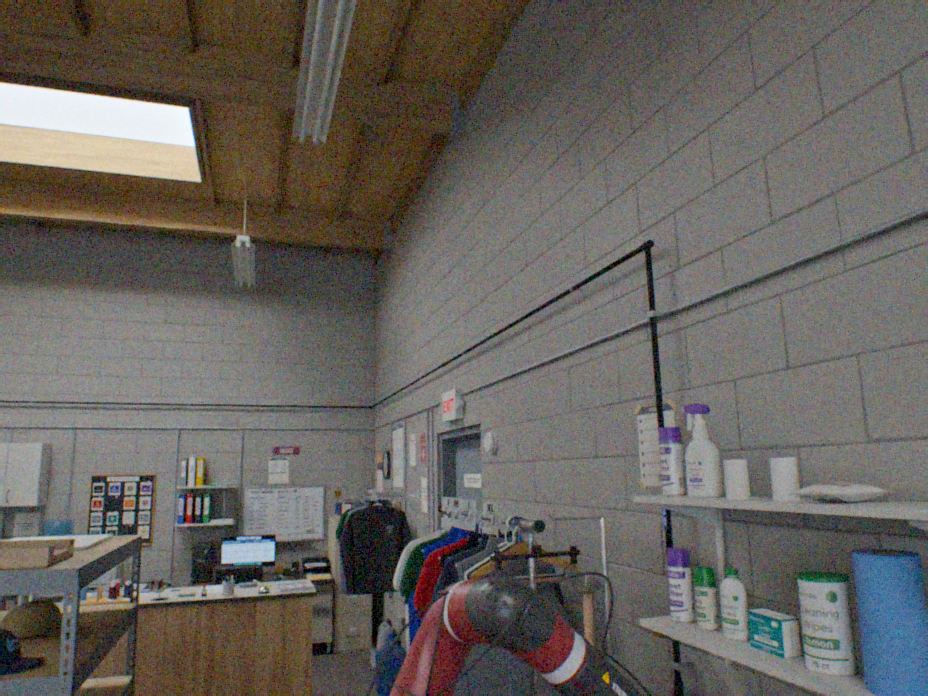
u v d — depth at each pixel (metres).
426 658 1.030
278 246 7.378
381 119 4.227
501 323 3.598
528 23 3.380
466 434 4.216
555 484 2.877
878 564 1.179
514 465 3.343
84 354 6.517
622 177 2.428
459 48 4.028
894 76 1.364
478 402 3.923
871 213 1.410
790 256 1.632
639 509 2.240
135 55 3.761
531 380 3.178
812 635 1.318
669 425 2.091
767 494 1.677
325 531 6.984
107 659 3.994
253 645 4.284
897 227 1.349
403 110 4.277
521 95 3.439
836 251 1.498
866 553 1.221
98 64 3.681
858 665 1.342
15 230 6.508
